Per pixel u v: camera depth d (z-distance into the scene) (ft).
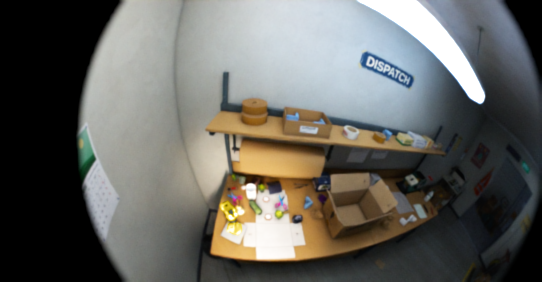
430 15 0.785
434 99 3.909
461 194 7.393
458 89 3.854
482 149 5.997
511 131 2.909
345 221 3.474
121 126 0.808
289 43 2.514
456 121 4.898
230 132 2.257
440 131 4.623
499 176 7.601
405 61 3.053
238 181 3.734
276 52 2.568
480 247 3.714
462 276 2.445
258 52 2.488
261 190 3.524
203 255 3.259
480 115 5.409
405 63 3.086
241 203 3.193
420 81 3.446
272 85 2.935
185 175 3.218
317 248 2.709
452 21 1.461
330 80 3.106
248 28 2.158
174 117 2.539
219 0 1.601
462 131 5.558
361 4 2.169
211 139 3.296
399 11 0.854
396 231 3.344
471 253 3.684
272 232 2.799
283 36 2.409
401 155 5.092
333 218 3.038
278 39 2.425
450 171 7.784
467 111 4.750
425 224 6.677
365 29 2.526
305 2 2.058
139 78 1.056
